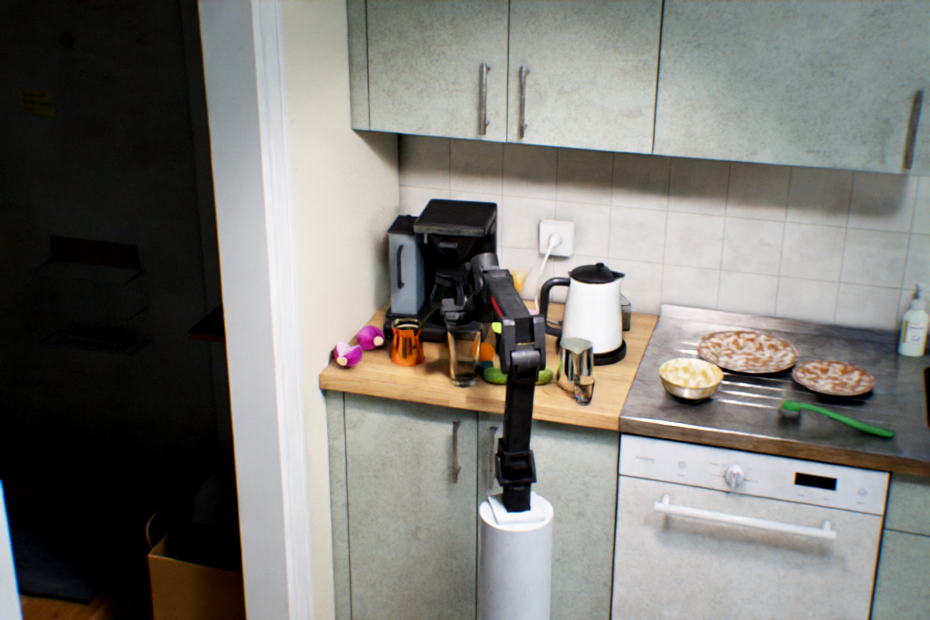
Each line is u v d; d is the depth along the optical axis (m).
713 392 2.987
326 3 2.930
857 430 2.893
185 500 4.295
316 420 3.172
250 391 2.936
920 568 2.918
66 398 4.387
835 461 2.836
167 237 4.021
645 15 2.850
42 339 4.318
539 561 2.743
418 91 3.072
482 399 3.035
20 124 4.016
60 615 3.725
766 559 2.997
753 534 2.982
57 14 3.831
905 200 3.184
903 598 2.959
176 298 4.100
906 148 2.800
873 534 2.894
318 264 3.064
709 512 2.933
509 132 3.045
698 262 3.397
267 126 2.700
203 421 4.258
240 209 2.760
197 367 4.180
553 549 3.185
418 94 3.075
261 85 2.652
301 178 2.906
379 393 3.113
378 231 3.447
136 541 4.051
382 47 3.056
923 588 2.935
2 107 4.011
